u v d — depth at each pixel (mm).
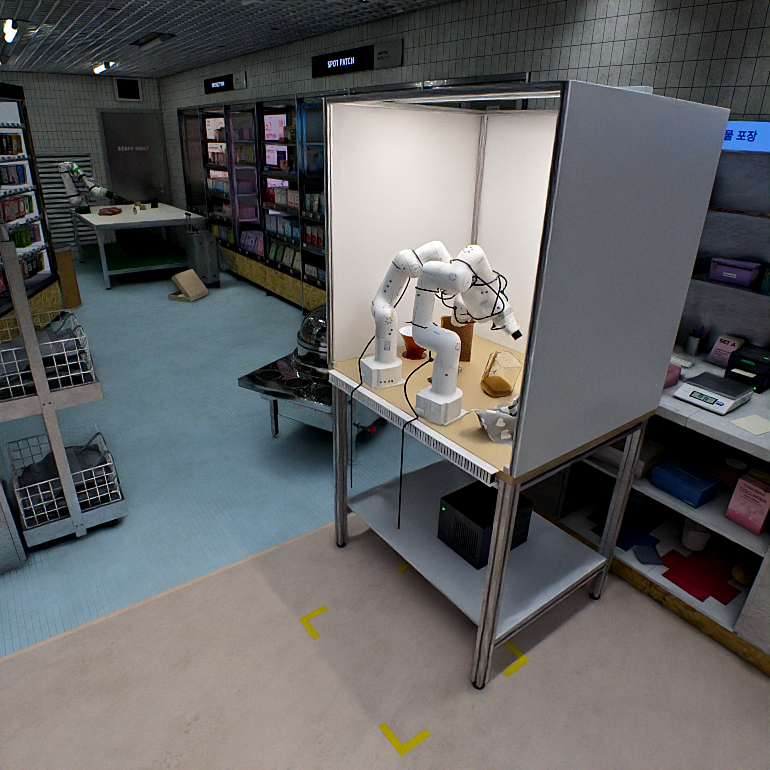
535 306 1270
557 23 2682
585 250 1284
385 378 1944
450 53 3292
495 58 3036
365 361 1982
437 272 1623
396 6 3369
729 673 1915
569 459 1657
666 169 1380
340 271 2027
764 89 2048
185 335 5049
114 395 3858
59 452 2241
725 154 2200
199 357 4561
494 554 1618
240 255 6735
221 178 7055
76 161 7587
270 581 2288
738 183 2187
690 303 2465
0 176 4476
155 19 3843
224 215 7102
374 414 3254
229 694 1805
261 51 5169
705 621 2068
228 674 1875
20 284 1948
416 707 1786
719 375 2217
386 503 2428
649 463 2211
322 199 4975
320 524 2640
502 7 2916
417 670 1916
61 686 1797
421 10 3397
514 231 2199
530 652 1996
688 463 2173
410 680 1879
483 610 1715
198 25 4092
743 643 1959
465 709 1783
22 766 1547
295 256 5722
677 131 1351
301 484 2940
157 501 2760
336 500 2401
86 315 5531
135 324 5304
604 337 1479
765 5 1972
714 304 2380
